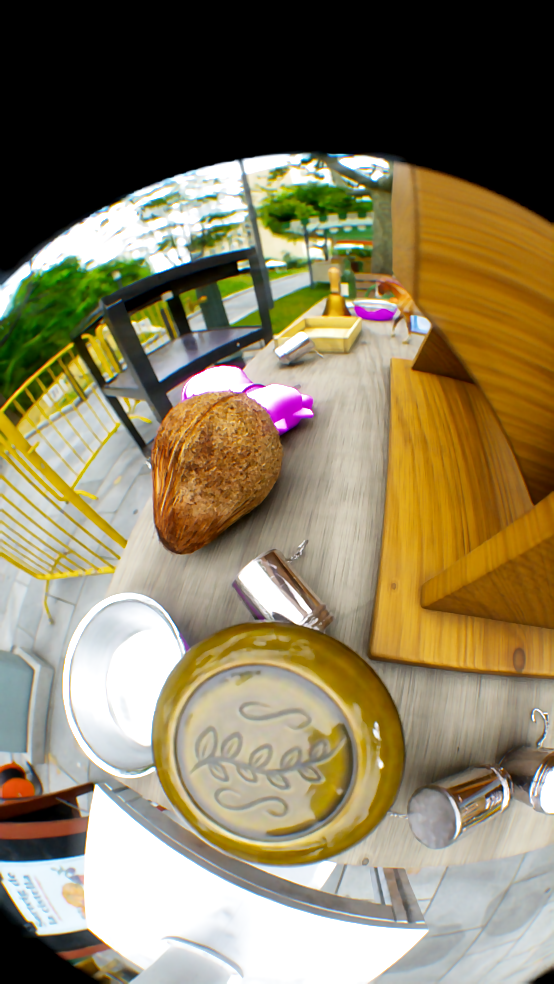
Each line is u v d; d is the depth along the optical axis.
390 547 0.195
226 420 0.149
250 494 0.192
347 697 0.101
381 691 0.105
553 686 0.162
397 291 0.280
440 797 0.107
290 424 0.263
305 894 0.178
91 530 1.302
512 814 0.130
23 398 3.122
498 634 0.165
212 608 0.212
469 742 0.159
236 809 0.088
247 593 0.163
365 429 0.273
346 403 0.296
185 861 0.170
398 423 0.247
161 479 0.163
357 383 0.317
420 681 0.179
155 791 0.160
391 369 0.302
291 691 0.104
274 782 0.091
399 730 0.100
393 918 0.144
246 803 0.088
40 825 0.264
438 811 0.104
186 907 0.141
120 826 0.182
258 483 0.190
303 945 0.120
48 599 1.166
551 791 0.089
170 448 0.150
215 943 0.115
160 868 0.163
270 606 0.159
